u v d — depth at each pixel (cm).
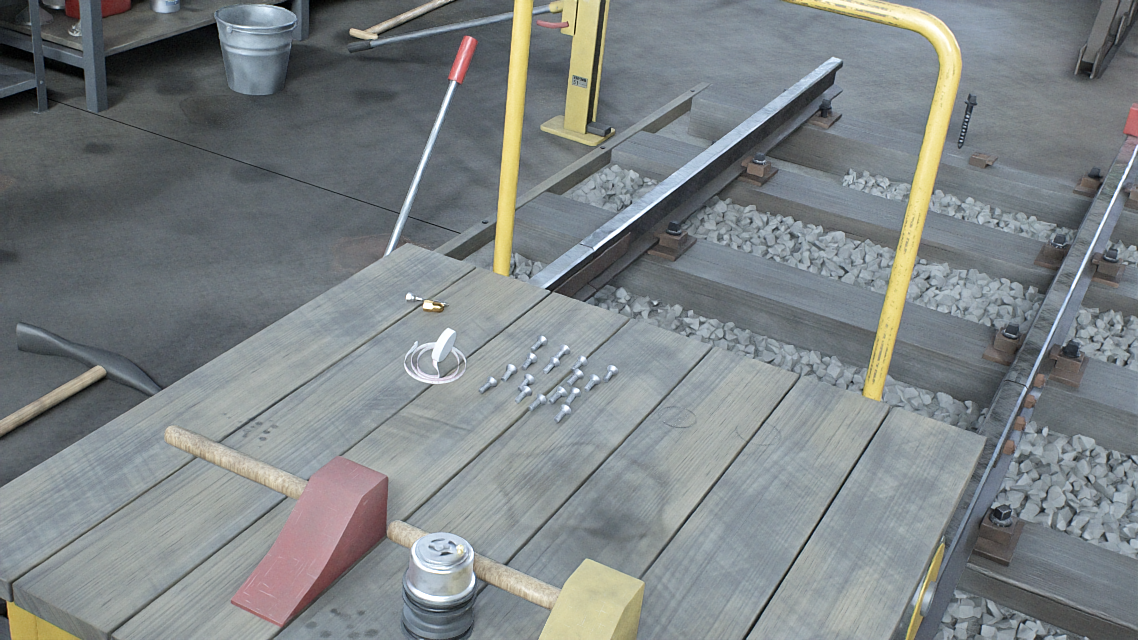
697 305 356.5
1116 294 369.1
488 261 379.9
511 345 228.2
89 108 452.7
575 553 181.1
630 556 181.7
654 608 172.9
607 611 157.6
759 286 350.9
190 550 173.9
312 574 167.4
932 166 205.4
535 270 366.9
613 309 352.0
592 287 334.1
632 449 204.3
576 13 458.1
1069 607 249.5
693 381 223.7
